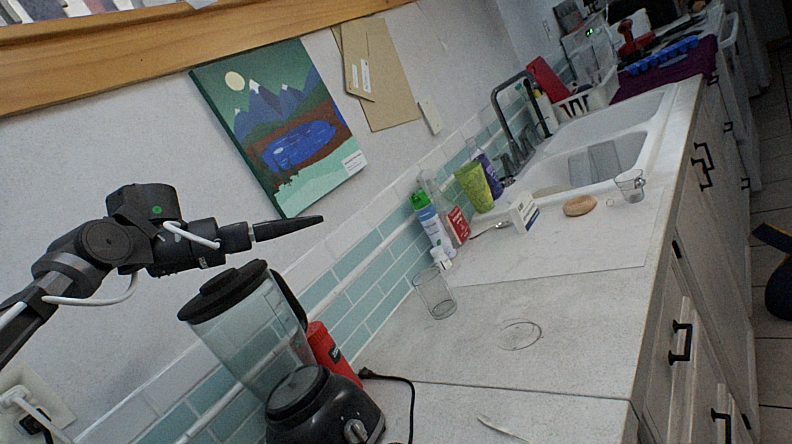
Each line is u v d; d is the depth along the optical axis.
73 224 0.725
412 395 0.814
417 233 1.316
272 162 0.985
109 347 0.728
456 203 1.493
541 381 0.695
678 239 1.082
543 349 0.758
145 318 0.770
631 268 0.839
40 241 0.693
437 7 1.656
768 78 3.498
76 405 0.688
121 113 0.806
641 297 0.755
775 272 1.615
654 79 1.899
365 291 1.124
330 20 1.205
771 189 2.422
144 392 0.743
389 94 1.351
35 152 0.710
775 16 4.246
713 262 1.351
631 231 0.948
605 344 0.699
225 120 0.923
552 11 2.545
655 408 0.748
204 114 0.916
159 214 0.536
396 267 1.223
